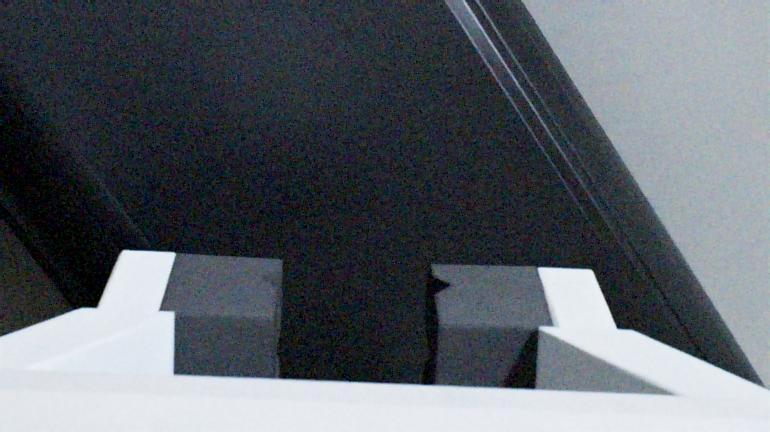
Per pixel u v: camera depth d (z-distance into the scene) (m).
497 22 0.173
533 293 0.142
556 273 0.146
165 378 0.101
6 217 0.170
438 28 0.170
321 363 0.172
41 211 0.163
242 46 0.164
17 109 0.158
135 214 0.163
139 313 0.133
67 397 0.096
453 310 0.137
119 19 0.160
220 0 0.163
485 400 0.099
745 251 0.224
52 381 0.099
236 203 0.167
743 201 0.223
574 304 0.139
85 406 0.095
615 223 0.181
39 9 0.157
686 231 0.221
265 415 0.095
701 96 0.218
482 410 0.096
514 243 0.177
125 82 0.161
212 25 0.163
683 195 0.220
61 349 0.124
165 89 0.162
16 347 0.124
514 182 0.176
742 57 0.219
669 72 0.216
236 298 0.138
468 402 0.098
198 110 0.164
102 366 0.126
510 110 0.174
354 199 0.170
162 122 0.163
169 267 0.145
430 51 0.170
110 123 0.161
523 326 0.134
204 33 0.163
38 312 0.195
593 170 0.180
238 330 0.135
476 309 0.138
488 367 0.135
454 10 0.171
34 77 0.158
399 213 0.172
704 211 0.221
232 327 0.135
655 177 0.218
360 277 0.172
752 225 0.224
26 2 0.157
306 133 0.168
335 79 0.168
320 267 0.171
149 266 0.144
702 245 0.222
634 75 0.215
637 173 0.217
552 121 0.177
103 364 0.127
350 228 0.171
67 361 0.123
